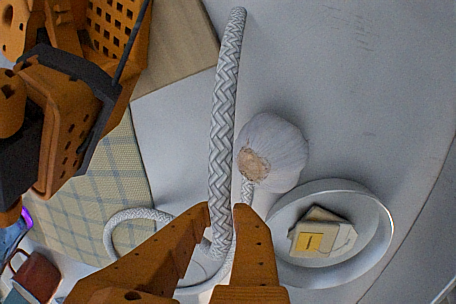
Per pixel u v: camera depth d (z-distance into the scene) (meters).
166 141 0.209
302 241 0.213
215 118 0.107
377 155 0.188
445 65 0.143
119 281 0.071
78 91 0.084
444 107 0.158
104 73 0.101
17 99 0.057
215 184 0.108
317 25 0.154
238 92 0.183
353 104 0.174
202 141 0.205
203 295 0.303
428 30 0.136
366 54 0.156
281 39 0.162
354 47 0.156
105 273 0.074
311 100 0.178
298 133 0.158
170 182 0.227
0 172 0.060
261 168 0.157
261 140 0.153
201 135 0.202
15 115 0.058
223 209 0.112
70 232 0.291
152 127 0.205
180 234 0.098
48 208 0.279
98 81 0.094
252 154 0.158
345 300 0.278
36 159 0.082
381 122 0.176
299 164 0.156
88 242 0.292
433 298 0.141
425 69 0.150
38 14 0.096
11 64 0.195
